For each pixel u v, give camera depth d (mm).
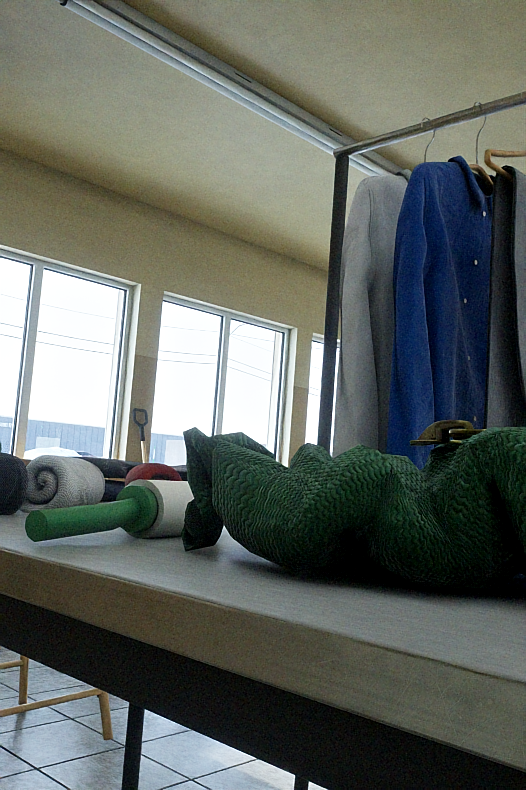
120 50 3307
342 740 343
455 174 1450
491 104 1526
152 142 4232
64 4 2851
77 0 2823
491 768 294
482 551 415
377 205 1469
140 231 5198
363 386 1421
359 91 3505
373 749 331
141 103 3781
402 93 3494
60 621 508
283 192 4839
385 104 3608
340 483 429
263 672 327
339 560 464
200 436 541
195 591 377
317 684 307
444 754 308
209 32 3120
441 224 1398
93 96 3746
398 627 323
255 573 459
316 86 3489
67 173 4790
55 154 4502
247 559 528
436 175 1407
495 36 3000
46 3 3004
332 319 1745
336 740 345
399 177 1541
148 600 386
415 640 299
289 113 3672
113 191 5044
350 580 460
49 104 3866
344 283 1438
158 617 379
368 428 1424
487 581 424
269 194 4892
